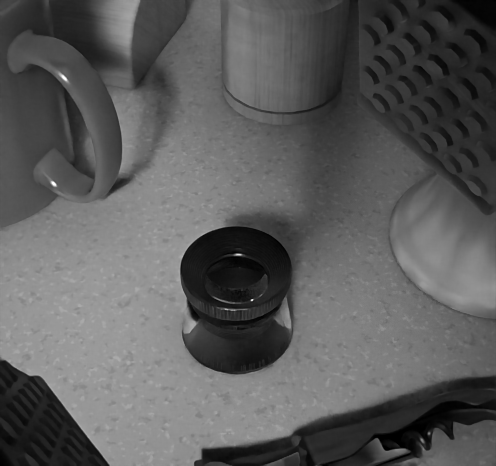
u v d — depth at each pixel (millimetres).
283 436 278
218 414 284
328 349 303
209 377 295
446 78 89
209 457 272
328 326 310
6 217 341
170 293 322
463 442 275
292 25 353
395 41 93
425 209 326
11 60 296
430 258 319
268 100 384
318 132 389
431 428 270
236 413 284
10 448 69
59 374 295
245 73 379
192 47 439
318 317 313
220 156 377
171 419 282
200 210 353
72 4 400
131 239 342
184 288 280
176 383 293
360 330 309
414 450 273
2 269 330
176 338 307
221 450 274
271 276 287
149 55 420
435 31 84
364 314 314
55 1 402
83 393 290
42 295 321
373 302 318
